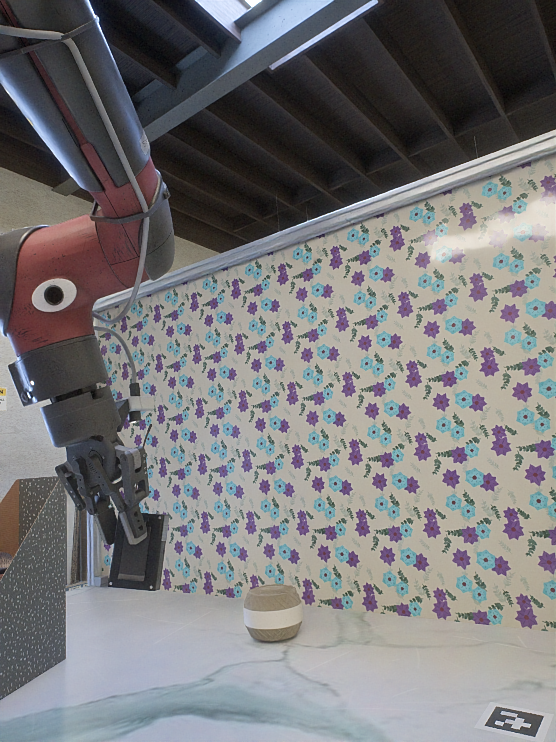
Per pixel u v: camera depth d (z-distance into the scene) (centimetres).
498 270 99.8
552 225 95.2
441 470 102.2
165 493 144.3
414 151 678.6
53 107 39.7
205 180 731.2
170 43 504.6
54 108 39.8
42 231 53.0
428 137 668.6
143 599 132.9
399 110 628.4
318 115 626.5
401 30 509.7
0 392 552.2
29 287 51.9
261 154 696.9
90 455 56.6
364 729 61.7
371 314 114.1
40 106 39.7
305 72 555.4
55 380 53.2
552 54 518.8
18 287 51.8
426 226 109.0
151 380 152.1
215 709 69.7
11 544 96.6
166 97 535.1
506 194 100.4
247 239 891.1
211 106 567.3
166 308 151.6
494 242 100.8
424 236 109.0
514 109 606.6
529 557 92.0
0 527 94.4
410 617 102.3
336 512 114.1
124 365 159.7
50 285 51.7
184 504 139.9
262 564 123.7
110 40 465.0
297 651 88.6
